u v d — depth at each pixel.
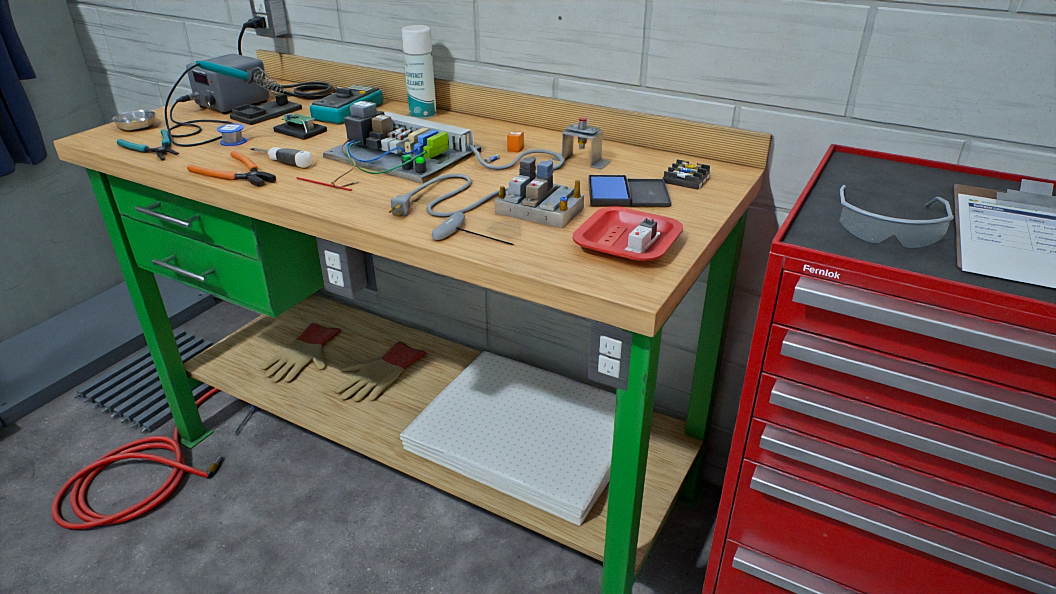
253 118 1.676
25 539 1.789
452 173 1.431
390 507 1.875
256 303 1.579
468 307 2.077
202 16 2.052
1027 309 0.910
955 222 1.106
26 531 1.810
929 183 1.238
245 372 1.998
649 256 1.096
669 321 1.757
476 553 1.754
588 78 1.565
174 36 2.150
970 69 1.212
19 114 2.177
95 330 2.461
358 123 1.480
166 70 2.242
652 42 1.455
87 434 2.105
